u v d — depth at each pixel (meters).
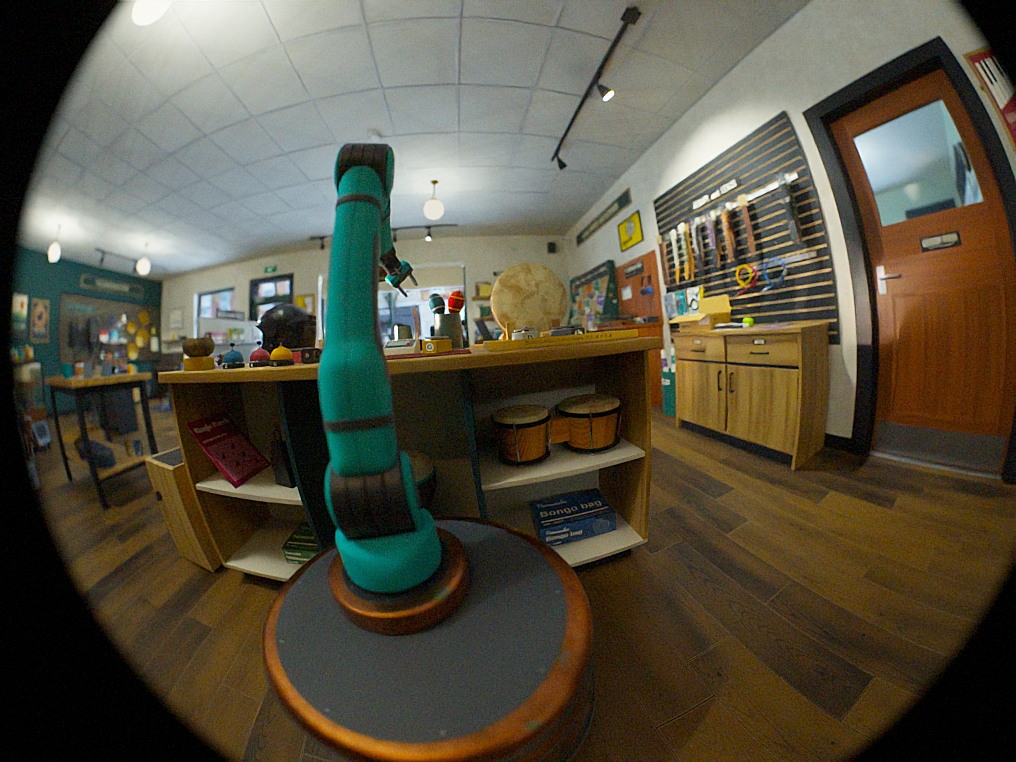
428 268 5.137
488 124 2.284
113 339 1.684
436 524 0.560
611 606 0.630
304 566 0.339
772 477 1.110
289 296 4.352
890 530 0.404
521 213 4.499
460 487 1.052
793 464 1.103
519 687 0.182
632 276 3.428
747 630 0.395
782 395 1.220
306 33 0.853
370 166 0.420
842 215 1.017
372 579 0.282
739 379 1.533
